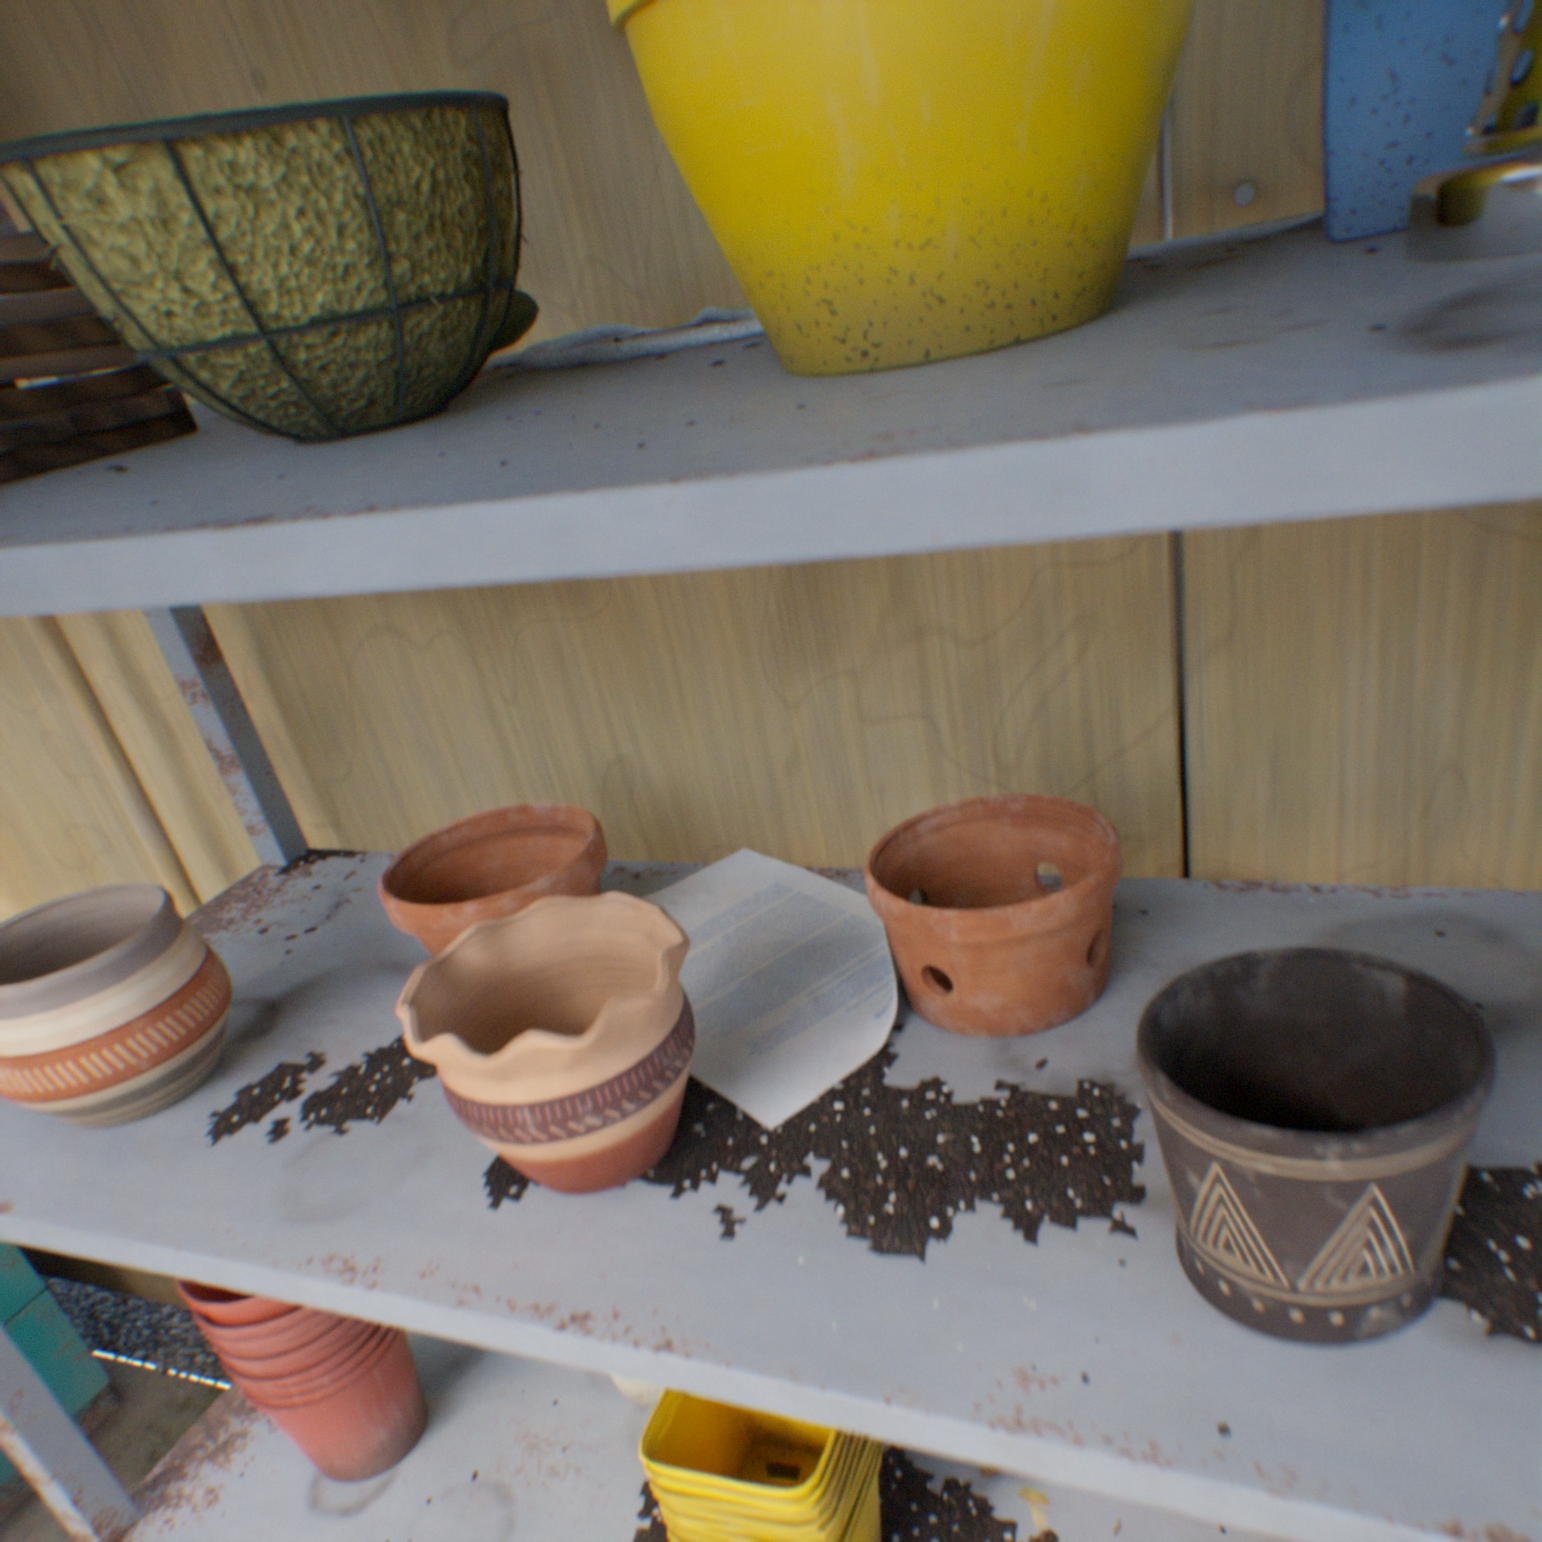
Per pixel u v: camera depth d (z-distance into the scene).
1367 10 0.457
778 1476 0.920
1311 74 0.642
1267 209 0.675
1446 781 0.798
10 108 0.938
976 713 0.895
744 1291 0.597
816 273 0.422
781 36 0.371
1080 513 0.300
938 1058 0.723
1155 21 0.389
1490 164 0.380
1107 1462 0.491
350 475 0.461
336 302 0.498
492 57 0.785
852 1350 0.556
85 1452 1.008
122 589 0.438
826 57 0.369
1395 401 0.265
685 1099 0.730
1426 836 0.821
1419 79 0.461
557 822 0.952
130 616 1.173
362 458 0.498
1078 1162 0.626
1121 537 0.792
